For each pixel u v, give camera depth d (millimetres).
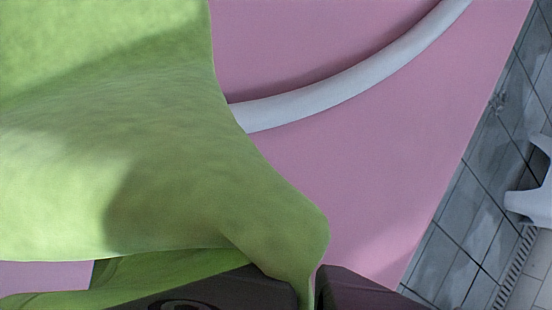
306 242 87
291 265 83
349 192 328
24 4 174
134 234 95
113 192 97
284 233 88
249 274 83
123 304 62
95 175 101
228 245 89
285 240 87
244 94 262
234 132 119
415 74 347
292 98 268
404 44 317
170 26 205
